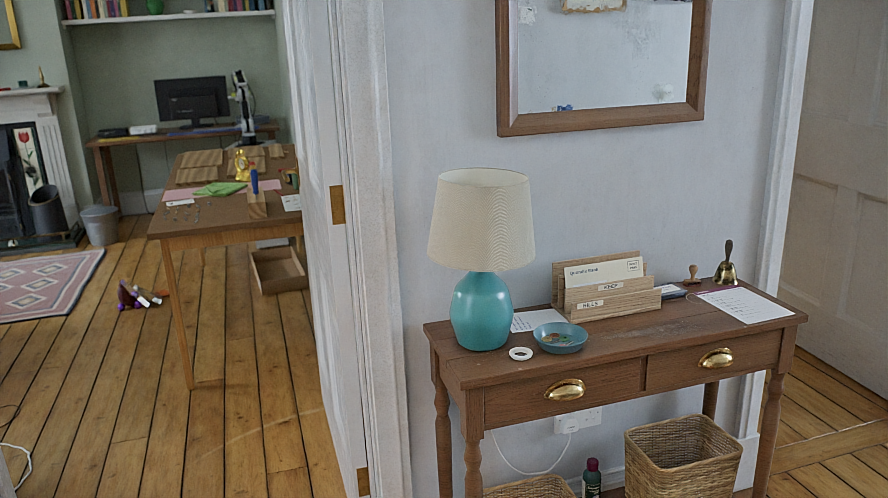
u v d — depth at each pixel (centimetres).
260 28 559.0
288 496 227.9
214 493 230.3
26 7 474.8
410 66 150.1
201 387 298.2
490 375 142.4
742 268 196.0
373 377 170.2
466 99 156.2
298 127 234.3
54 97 494.9
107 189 513.6
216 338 344.0
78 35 521.1
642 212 179.8
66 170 509.2
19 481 238.3
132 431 266.9
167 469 243.4
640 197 178.2
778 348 167.1
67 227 502.7
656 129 173.3
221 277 425.8
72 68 512.4
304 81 193.0
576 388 149.6
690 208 184.0
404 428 176.4
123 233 523.3
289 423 269.6
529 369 144.4
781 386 171.4
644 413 202.1
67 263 458.5
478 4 150.2
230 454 251.1
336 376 221.0
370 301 163.4
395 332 167.1
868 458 234.3
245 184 334.1
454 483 189.4
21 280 430.1
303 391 292.6
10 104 484.3
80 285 418.3
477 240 137.9
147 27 533.9
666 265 187.5
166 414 278.1
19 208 513.4
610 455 203.4
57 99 499.1
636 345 152.5
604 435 200.2
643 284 171.2
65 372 314.2
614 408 198.0
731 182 185.4
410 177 158.0
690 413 207.8
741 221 190.6
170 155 569.0
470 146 160.0
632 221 179.7
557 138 165.9
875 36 252.3
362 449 192.1
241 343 337.9
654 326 161.2
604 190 174.3
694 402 206.9
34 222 510.6
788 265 315.9
